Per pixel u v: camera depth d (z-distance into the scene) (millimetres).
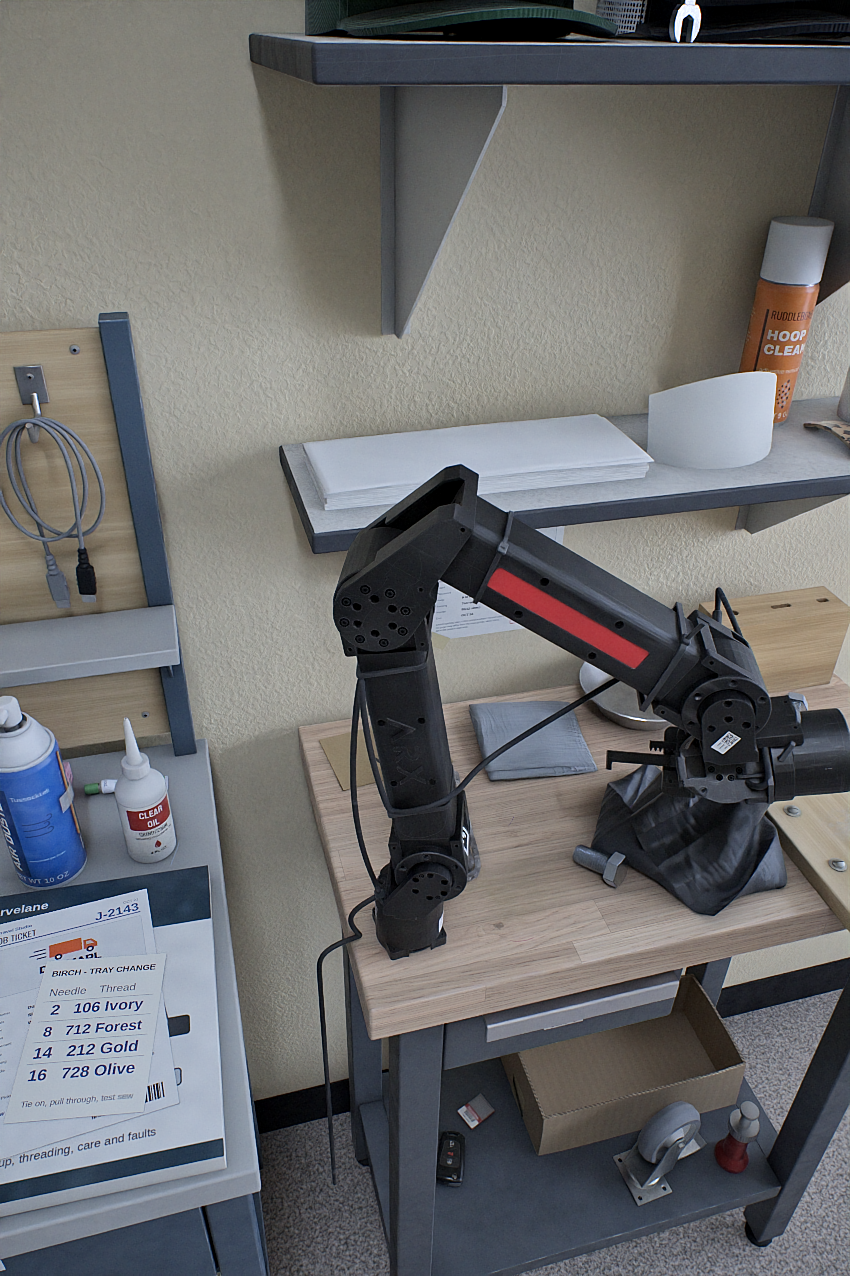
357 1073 1372
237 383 869
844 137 877
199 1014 747
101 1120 673
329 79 493
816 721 665
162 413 866
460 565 595
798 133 876
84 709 977
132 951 795
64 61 701
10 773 792
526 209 850
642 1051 1491
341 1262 1418
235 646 1029
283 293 835
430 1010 792
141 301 808
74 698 966
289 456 885
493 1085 1448
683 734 786
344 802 977
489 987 796
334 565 1005
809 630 1101
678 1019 1540
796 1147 1278
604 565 1100
